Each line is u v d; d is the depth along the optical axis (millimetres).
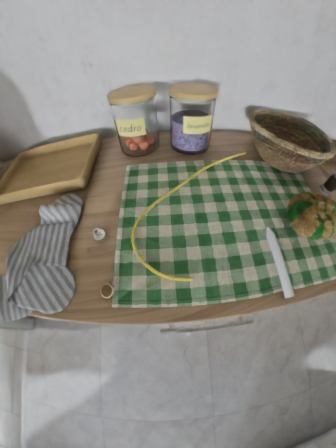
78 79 270
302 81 273
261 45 222
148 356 776
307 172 323
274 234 231
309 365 672
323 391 571
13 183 323
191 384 693
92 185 306
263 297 198
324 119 350
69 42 200
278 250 215
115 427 557
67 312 192
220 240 241
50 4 133
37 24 154
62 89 280
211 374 717
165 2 164
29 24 149
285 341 769
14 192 273
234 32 208
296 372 665
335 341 714
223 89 318
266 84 297
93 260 230
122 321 189
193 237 245
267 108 351
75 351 771
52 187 281
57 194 300
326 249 226
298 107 335
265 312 869
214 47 238
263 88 307
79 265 226
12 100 264
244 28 198
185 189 292
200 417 593
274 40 208
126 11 172
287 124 331
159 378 714
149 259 229
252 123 277
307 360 690
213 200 279
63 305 194
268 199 279
